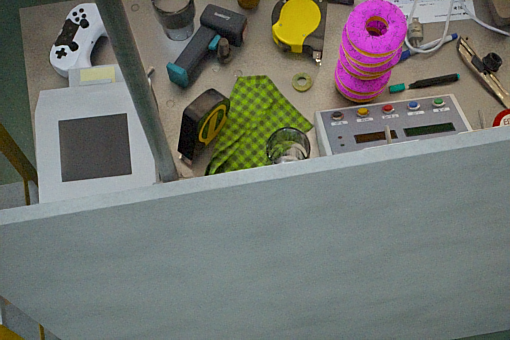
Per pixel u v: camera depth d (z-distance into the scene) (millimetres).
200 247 1161
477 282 1707
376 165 983
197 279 1314
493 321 2209
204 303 1468
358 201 1095
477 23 1716
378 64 1510
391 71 1688
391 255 1384
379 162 976
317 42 1662
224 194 985
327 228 1182
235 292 1434
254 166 1624
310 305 1634
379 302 1723
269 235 1165
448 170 1043
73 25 1662
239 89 1654
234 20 1645
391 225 1223
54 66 1643
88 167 1465
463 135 982
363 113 1590
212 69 1685
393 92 1676
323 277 1443
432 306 1864
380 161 974
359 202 1099
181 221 1047
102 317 1435
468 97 1674
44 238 1018
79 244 1061
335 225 1175
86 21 1645
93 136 1479
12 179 2583
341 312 1750
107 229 1028
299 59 1693
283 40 1663
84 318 1419
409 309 1850
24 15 1715
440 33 1710
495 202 1206
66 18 1672
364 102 1670
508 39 1707
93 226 1009
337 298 1618
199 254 1191
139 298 1360
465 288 1742
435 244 1367
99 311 1393
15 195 2019
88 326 1477
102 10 636
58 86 1675
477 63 1677
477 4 1727
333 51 1698
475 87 1680
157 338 1673
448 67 1691
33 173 1956
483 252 1476
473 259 1512
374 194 1080
